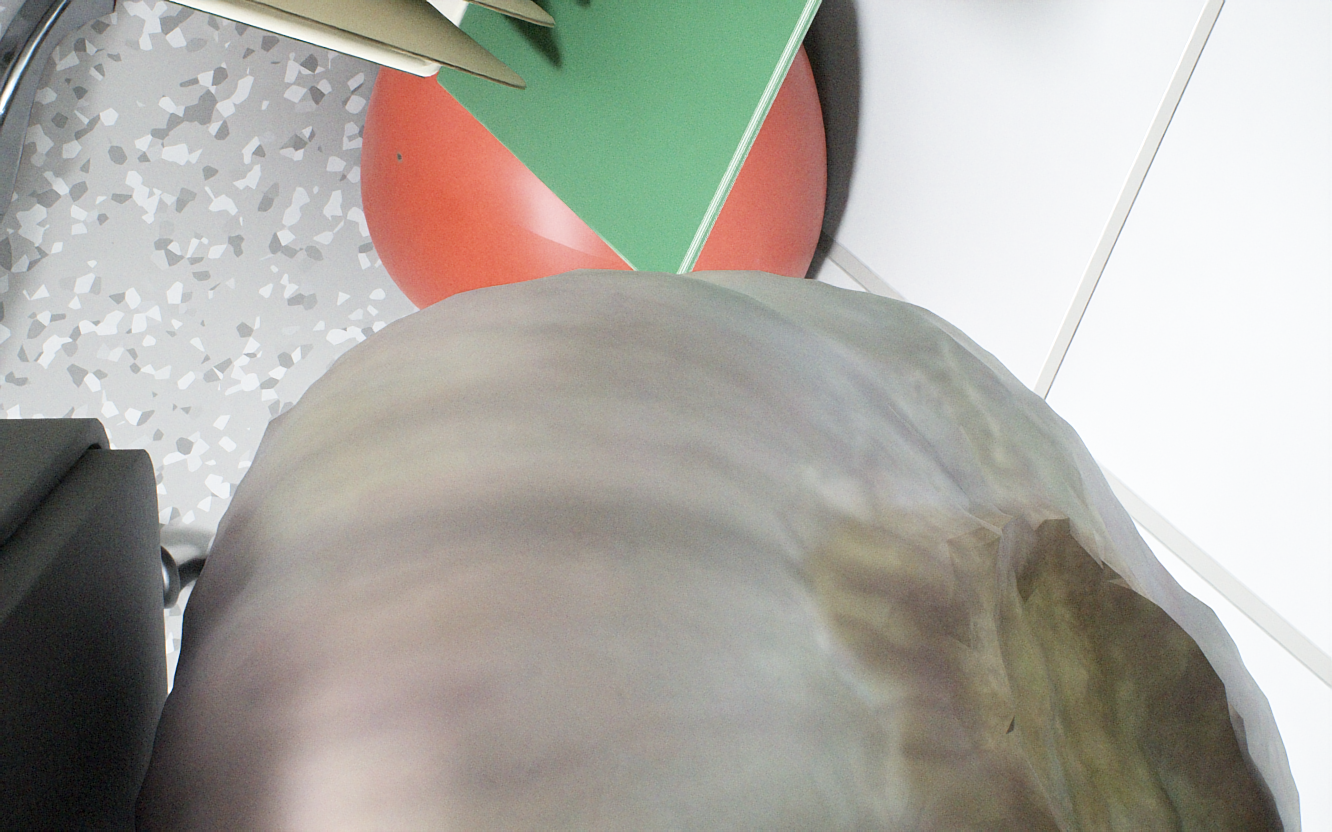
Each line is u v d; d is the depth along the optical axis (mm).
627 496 107
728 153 293
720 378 113
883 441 116
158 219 418
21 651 104
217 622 114
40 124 402
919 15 397
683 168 299
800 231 392
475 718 102
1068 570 119
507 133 324
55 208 410
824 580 108
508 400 111
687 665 102
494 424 111
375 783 102
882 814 106
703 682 102
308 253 432
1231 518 343
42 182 407
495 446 110
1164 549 351
